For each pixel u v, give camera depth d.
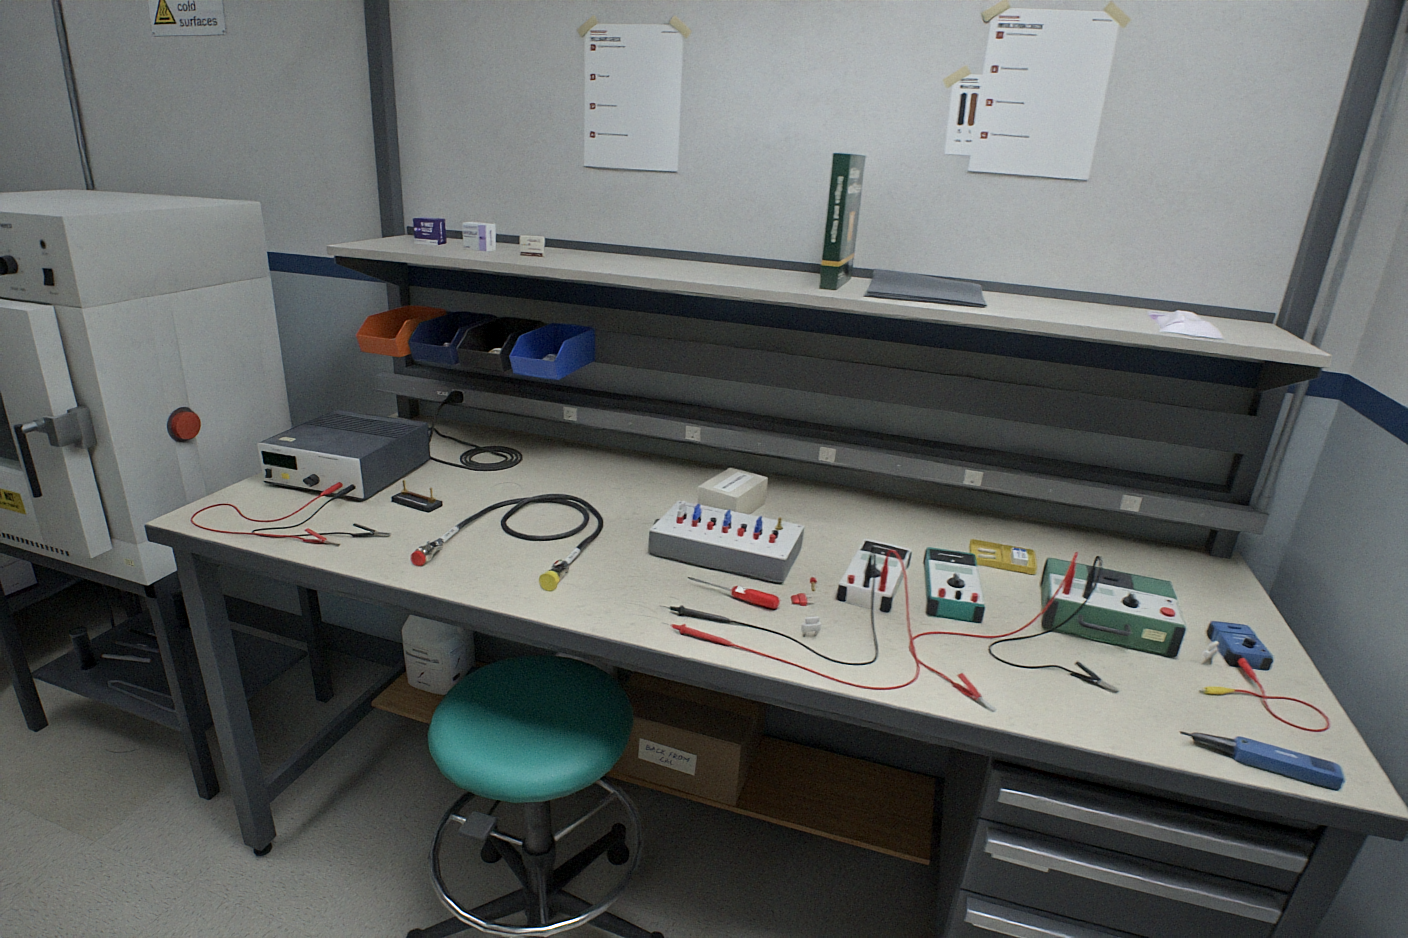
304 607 2.148
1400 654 1.117
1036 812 1.097
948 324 1.592
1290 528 1.524
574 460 1.826
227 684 1.582
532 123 1.708
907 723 1.070
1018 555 1.456
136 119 2.025
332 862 1.764
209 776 1.890
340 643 2.476
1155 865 1.069
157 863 1.722
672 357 1.719
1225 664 1.194
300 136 1.893
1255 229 1.372
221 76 1.902
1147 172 1.394
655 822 1.936
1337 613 1.309
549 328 1.761
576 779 1.287
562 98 1.669
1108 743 1.014
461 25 1.679
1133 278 1.460
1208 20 1.288
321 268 2.008
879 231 1.570
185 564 1.468
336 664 2.434
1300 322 1.358
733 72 1.548
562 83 1.658
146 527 1.421
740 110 1.570
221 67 1.893
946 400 1.573
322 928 1.611
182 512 1.471
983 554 1.477
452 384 1.918
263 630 2.573
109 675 2.046
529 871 1.543
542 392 1.865
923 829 1.756
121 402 1.539
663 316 1.772
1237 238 1.386
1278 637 1.273
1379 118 1.261
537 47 1.647
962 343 1.597
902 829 1.753
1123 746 1.010
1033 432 1.614
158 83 1.965
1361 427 1.330
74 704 2.179
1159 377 1.505
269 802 1.764
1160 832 1.020
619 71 1.611
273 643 2.228
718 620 1.231
